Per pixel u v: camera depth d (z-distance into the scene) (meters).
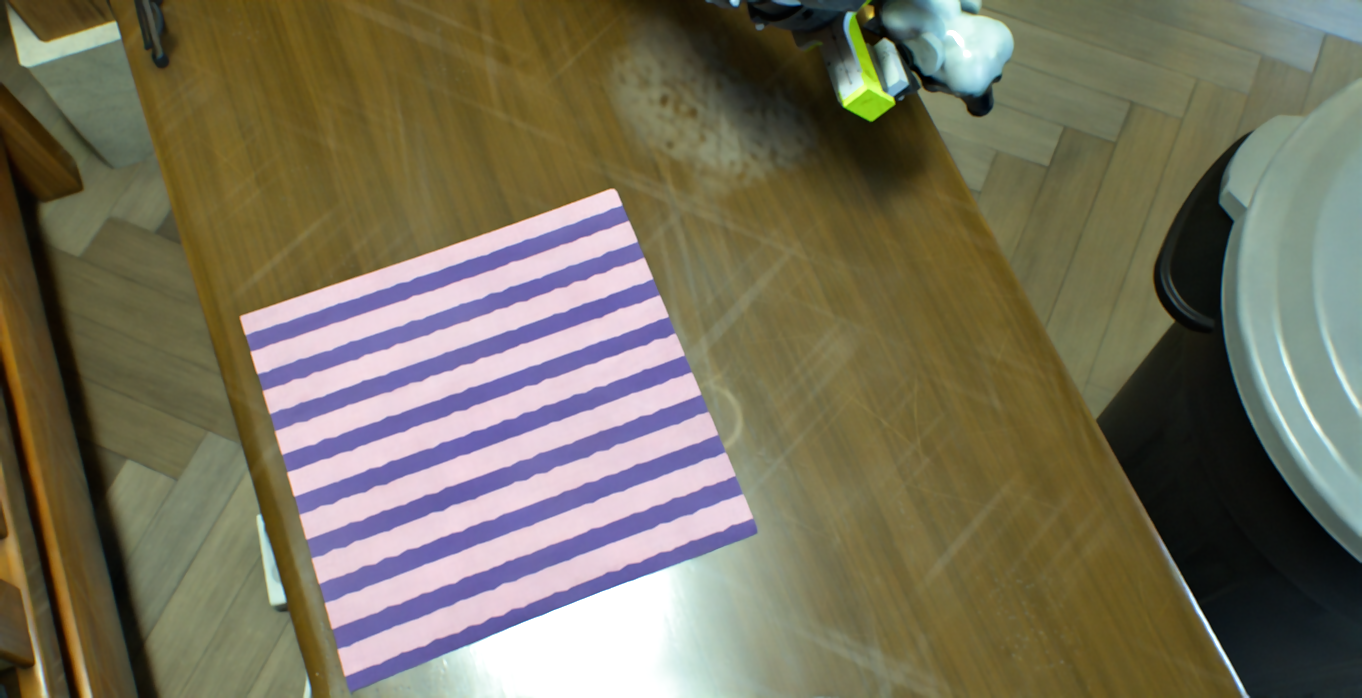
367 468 0.925
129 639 1.651
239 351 0.959
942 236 0.989
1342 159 1.059
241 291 0.977
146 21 1.006
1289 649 1.297
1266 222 1.063
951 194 1.001
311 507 0.915
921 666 0.873
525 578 0.895
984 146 1.897
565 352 0.956
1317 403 0.999
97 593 1.446
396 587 0.894
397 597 0.892
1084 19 1.973
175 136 1.025
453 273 0.980
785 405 0.940
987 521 0.908
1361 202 1.039
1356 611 1.105
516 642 0.881
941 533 0.905
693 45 1.052
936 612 0.886
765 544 0.903
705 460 0.925
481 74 1.044
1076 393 0.945
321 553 0.903
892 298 0.970
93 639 1.388
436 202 1.003
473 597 0.891
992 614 0.885
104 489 1.722
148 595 1.671
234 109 1.033
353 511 0.914
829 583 0.893
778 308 0.968
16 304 1.532
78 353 1.791
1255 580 1.218
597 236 0.990
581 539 0.905
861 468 0.923
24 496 1.343
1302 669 1.364
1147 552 0.900
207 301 0.976
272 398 0.945
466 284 0.977
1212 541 1.246
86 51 1.663
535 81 1.041
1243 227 1.070
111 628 1.448
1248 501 1.128
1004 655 0.875
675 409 0.939
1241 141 1.207
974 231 0.990
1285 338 1.022
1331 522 0.997
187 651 1.645
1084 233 1.845
